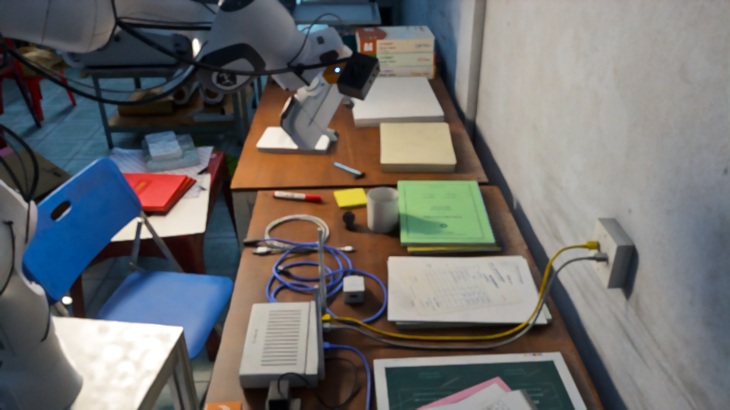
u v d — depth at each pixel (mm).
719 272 749
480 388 984
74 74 5023
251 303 1220
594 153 1122
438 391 996
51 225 1507
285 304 1161
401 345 1104
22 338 1020
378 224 1433
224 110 3655
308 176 1709
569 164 1250
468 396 969
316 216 1516
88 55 3444
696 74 789
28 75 3966
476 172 1720
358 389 1019
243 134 3879
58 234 1518
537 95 1450
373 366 1065
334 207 1555
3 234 941
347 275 1291
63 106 4362
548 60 1366
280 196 1592
